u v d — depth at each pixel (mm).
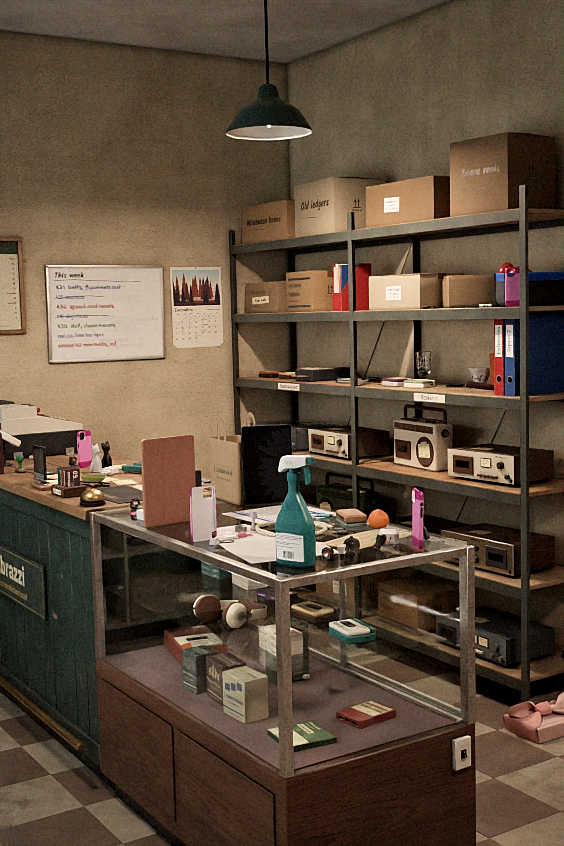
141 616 3629
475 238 4787
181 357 5709
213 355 5810
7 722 4263
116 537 3561
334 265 5139
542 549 4377
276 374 5780
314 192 5170
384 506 5487
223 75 5727
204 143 5695
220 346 5827
